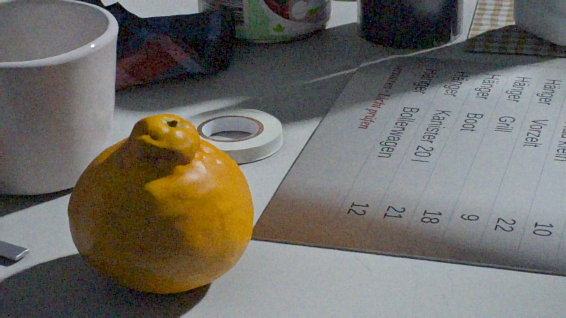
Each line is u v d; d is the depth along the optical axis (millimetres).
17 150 596
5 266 566
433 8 749
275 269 559
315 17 772
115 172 516
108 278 534
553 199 600
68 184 617
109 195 513
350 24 796
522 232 577
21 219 601
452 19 760
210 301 539
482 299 536
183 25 762
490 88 707
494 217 588
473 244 570
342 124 671
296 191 613
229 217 520
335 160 638
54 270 563
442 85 711
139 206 508
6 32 642
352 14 811
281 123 681
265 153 646
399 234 578
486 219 587
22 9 640
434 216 590
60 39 643
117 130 678
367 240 575
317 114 689
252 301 539
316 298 539
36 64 571
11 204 613
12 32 643
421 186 613
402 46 761
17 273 561
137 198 509
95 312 534
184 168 513
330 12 787
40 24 642
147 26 750
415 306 533
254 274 556
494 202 599
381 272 555
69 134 600
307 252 571
